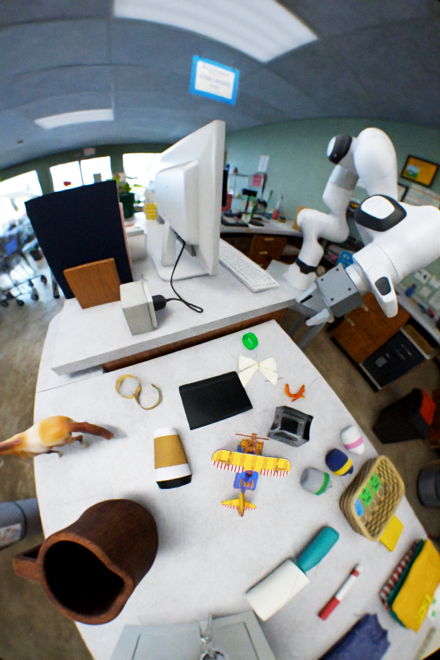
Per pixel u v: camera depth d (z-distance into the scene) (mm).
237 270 586
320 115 884
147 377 371
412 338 847
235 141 2195
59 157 2167
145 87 728
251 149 2010
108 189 266
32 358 1094
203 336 457
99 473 209
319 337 1711
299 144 1338
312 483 204
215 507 201
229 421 323
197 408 323
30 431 146
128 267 434
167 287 507
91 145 2327
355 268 219
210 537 160
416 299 922
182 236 372
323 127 973
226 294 512
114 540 78
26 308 1504
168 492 212
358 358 1344
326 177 1308
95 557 80
